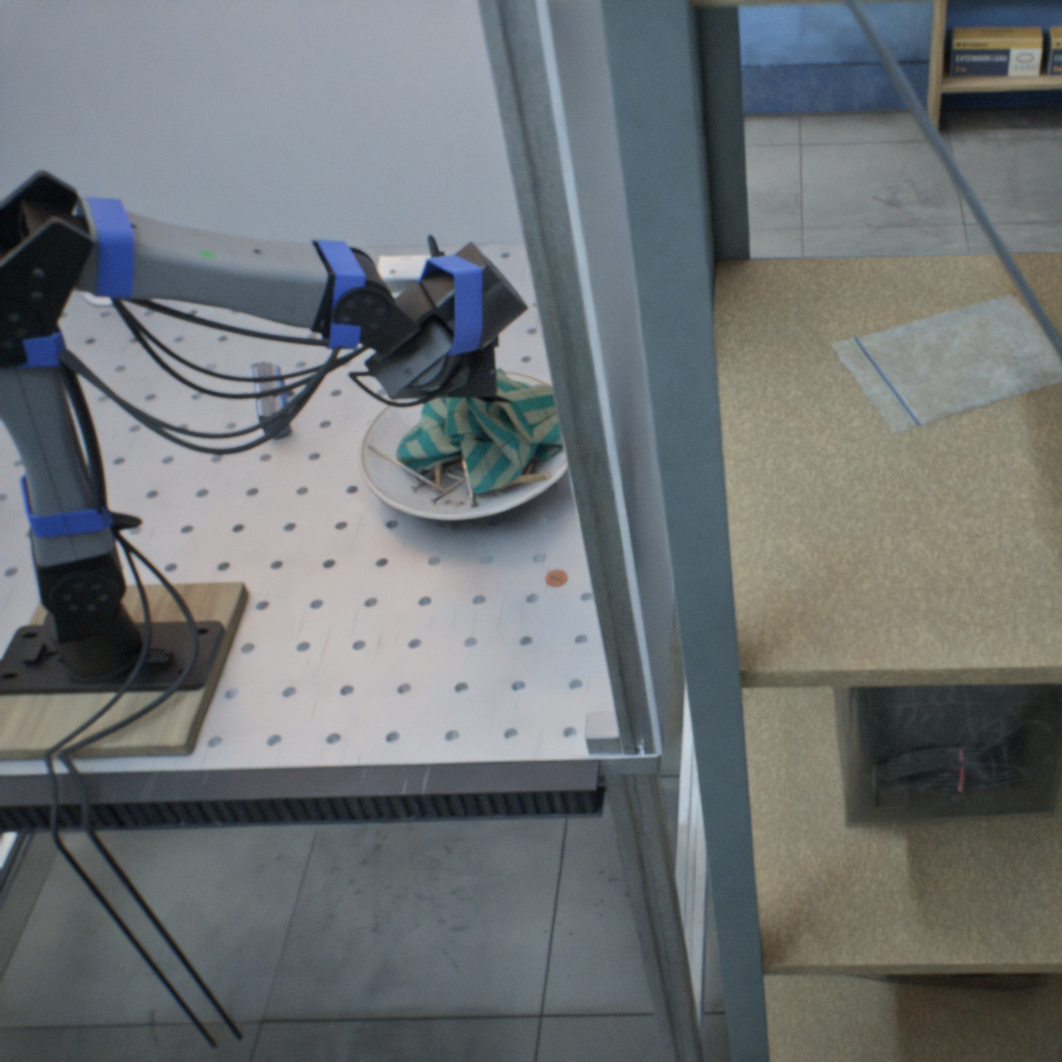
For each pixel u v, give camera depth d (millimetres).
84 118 1586
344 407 1493
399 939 2018
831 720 1112
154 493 1409
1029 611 744
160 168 1633
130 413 993
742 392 883
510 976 1972
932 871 1012
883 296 953
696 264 524
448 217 1683
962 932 977
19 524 1376
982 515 797
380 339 1102
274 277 1030
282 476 1416
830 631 737
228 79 1552
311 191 1656
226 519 1373
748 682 727
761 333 927
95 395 1518
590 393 865
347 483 1406
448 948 2006
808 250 3259
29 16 1498
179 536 1358
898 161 3535
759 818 1048
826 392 880
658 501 1164
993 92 3690
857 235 3298
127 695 1194
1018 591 754
